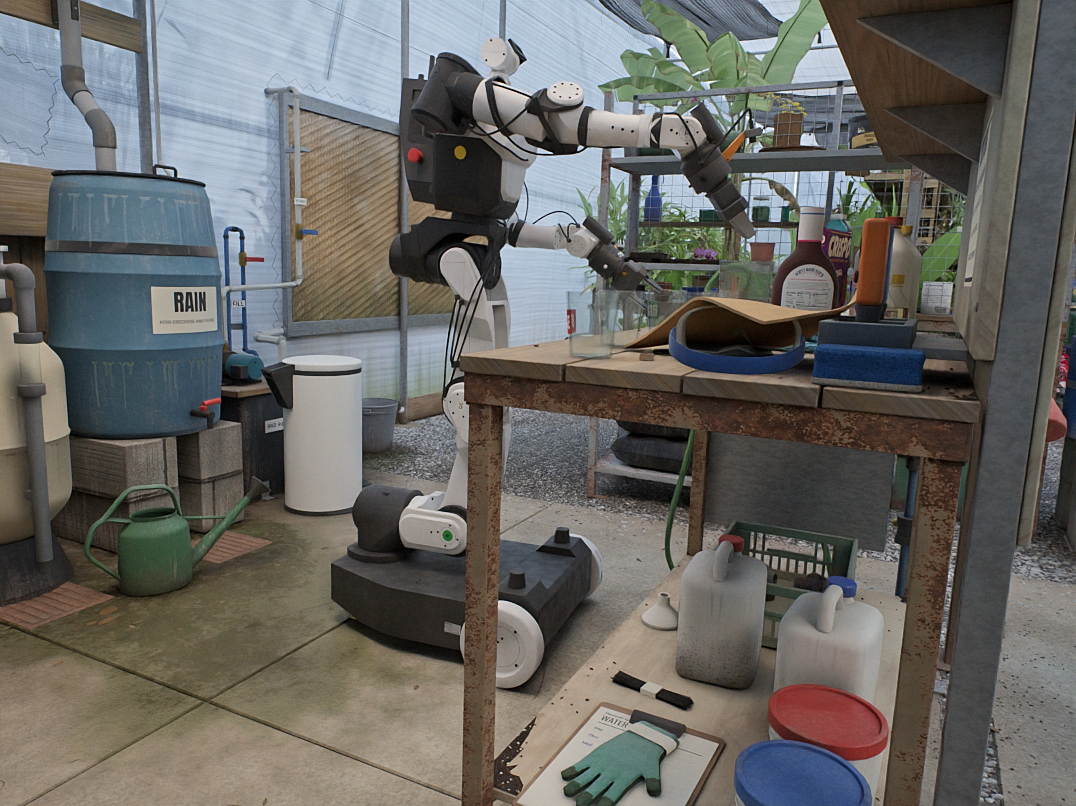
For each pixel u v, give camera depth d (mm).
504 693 1814
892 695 1441
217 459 2804
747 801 957
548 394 970
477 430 1029
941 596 802
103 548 2610
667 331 1098
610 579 2512
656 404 908
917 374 799
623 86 5993
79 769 1493
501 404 1002
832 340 901
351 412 3053
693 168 1640
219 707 1727
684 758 1223
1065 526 3225
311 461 3007
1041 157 715
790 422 843
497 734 1652
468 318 1957
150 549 2250
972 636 794
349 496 3098
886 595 1903
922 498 798
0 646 1949
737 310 954
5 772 1477
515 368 979
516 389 989
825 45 7751
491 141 1820
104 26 2869
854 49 950
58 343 2507
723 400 872
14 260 2749
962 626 797
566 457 4171
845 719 1129
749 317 935
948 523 790
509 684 1820
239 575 2441
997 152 736
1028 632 2231
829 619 1235
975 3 782
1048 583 2609
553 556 2165
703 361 922
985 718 799
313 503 3034
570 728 1302
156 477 2586
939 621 807
